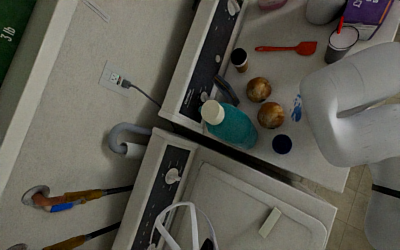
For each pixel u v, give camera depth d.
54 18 0.223
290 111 0.607
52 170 0.495
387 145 0.283
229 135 0.469
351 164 0.314
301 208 0.540
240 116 0.466
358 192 1.147
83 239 0.591
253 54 0.712
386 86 0.278
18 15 0.251
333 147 0.312
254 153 0.638
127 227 0.612
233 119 0.460
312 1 0.564
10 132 0.219
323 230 0.492
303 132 0.577
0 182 0.225
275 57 0.667
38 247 0.526
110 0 0.496
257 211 0.580
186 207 0.723
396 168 0.293
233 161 0.668
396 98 1.150
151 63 0.691
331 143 0.313
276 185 0.585
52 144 0.476
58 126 0.476
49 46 0.226
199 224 0.664
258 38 0.715
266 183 0.600
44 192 0.488
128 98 0.646
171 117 0.606
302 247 0.507
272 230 0.549
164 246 0.736
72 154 0.529
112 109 0.602
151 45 0.665
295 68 0.626
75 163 0.545
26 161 0.440
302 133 0.577
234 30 0.740
